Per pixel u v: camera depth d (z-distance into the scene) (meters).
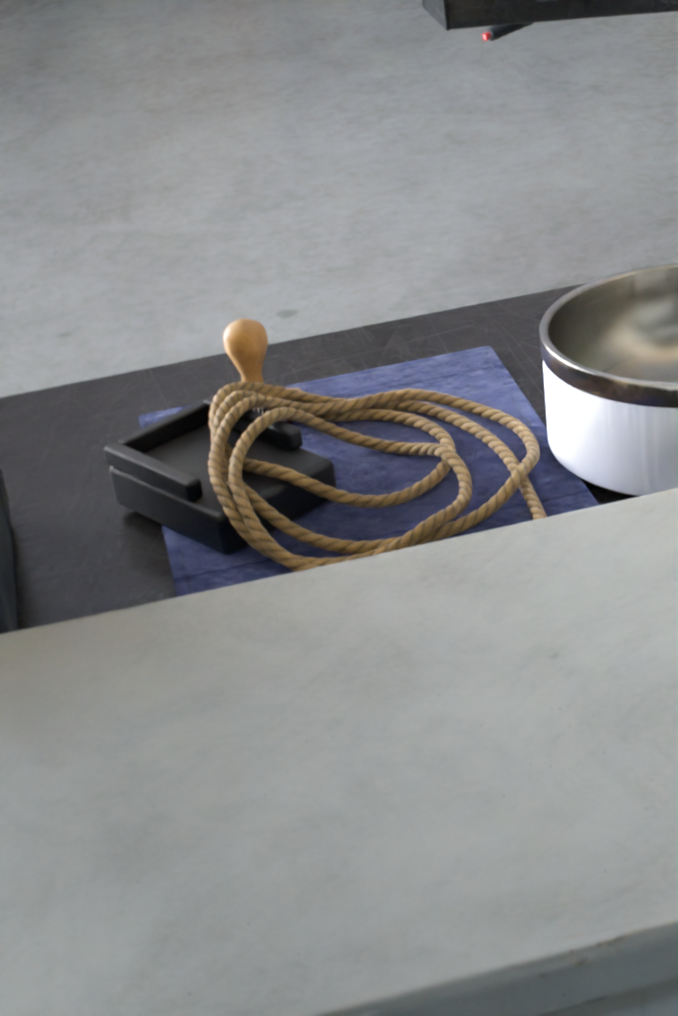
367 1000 0.710
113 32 6.371
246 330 1.330
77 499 1.278
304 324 3.905
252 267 4.224
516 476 1.227
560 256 4.154
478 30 5.982
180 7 6.623
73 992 0.718
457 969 0.724
